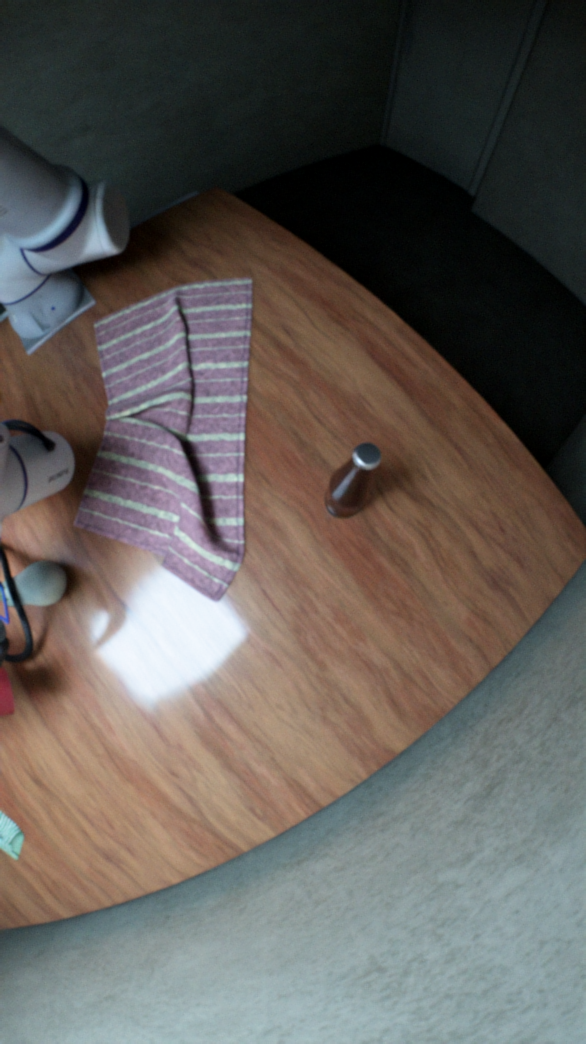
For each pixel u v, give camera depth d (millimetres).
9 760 501
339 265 1770
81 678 547
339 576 586
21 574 523
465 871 254
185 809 496
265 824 491
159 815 491
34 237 406
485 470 623
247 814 496
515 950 122
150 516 604
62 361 683
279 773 515
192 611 575
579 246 1498
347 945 228
